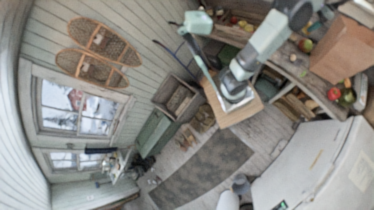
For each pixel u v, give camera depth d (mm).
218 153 1307
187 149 1568
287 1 76
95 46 483
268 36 176
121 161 1239
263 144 1013
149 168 1859
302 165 352
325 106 241
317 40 226
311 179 201
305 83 320
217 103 812
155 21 708
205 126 1496
